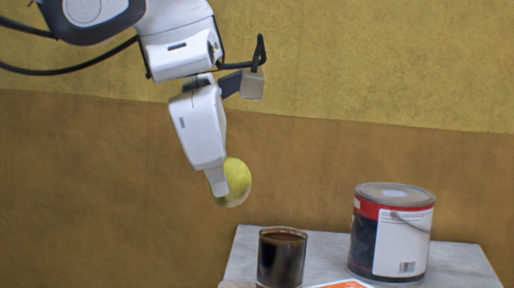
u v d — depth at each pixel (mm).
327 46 1861
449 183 1903
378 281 1627
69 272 1988
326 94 1880
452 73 1857
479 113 1870
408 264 1622
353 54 1861
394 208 1597
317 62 1868
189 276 1974
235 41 1869
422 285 1640
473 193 1904
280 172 1918
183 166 1926
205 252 1961
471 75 1856
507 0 1822
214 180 1008
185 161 1924
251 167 1919
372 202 1612
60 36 972
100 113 1914
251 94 994
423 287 1630
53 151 1936
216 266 1966
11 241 1982
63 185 1949
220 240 1954
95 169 1938
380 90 1872
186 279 1976
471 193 1904
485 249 1926
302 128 1897
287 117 1894
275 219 1938
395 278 1622
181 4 977
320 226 1936
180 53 950
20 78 1909
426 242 1642
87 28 955
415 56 1855
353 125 1890
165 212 1948
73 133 1926
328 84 1876
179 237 1958
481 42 1842
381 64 1862
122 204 1950
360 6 1841
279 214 1936
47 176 1947
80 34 960
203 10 993
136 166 1932
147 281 1982
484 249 1926
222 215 1943
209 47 974
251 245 1798
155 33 988
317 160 1908
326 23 1852
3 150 1942
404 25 1844
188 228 1953
